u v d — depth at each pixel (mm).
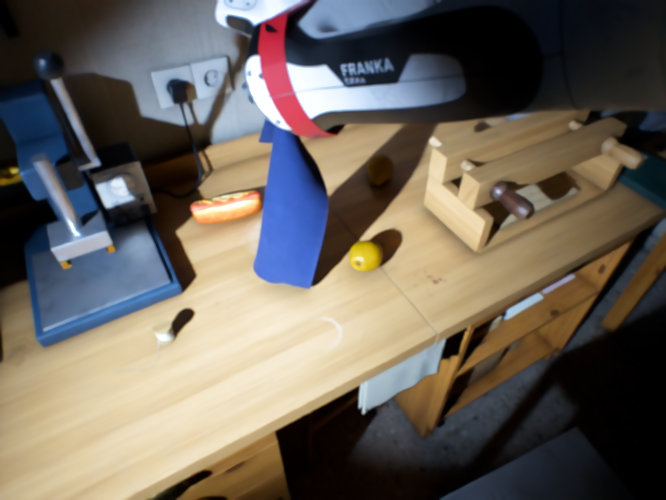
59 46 843
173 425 694
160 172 1079
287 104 353
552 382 1708
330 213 1038
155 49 932
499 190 869
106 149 913
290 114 360
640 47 202
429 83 261
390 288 887
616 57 211
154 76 955
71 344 792
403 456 1517
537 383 1705
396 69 270
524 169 898
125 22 874
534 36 220
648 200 1081
